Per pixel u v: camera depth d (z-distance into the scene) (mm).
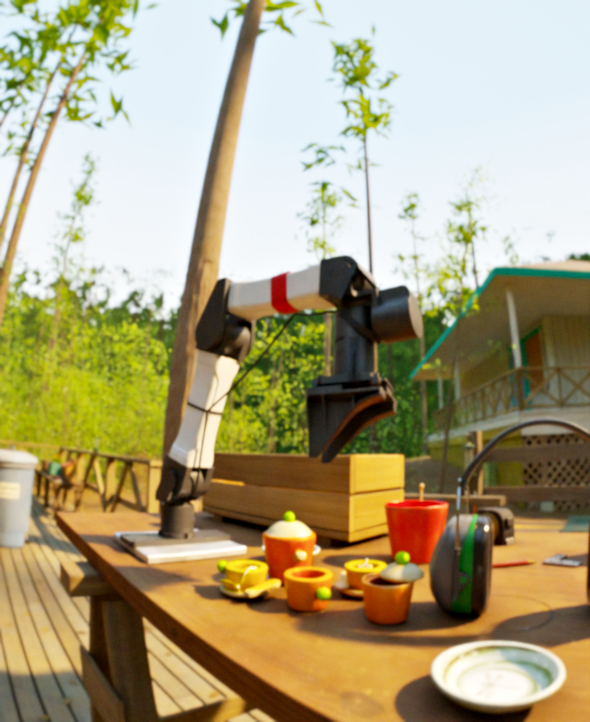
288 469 864
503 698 196
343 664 285
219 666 298
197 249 3522
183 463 661
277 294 633
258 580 451
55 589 2058
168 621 374
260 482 916
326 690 243
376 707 218
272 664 283
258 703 255
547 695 172
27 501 2898
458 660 250
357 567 485
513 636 304
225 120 3862
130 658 529
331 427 504
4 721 754
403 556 399
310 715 218
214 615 384
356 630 356
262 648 313
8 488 2742
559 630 295
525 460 2922
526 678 214
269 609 412
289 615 396
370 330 538
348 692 240
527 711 183
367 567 482
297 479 841
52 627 1582
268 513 880
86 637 1533
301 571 452
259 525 974
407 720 199
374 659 292
